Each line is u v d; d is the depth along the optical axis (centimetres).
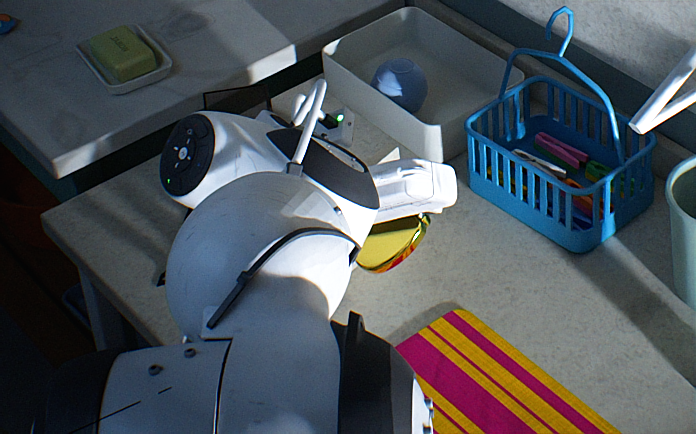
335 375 77.2
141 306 155.4
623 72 171.4
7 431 252.0
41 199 257.3
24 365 265.1
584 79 156.6
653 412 140.4
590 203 163.3
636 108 172.0
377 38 191.7
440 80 188.3
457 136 173.4
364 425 75.1
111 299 159.0
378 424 75.3
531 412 140.6
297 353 78.3
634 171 167.9
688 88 163.4
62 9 201.4
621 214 161.5
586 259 159.1
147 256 162.1
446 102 184.2
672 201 146.7
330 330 80.6
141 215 168.1
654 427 138.9
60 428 75.4
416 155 175.7
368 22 199.5
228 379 76.6
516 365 145.8
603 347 147.9
